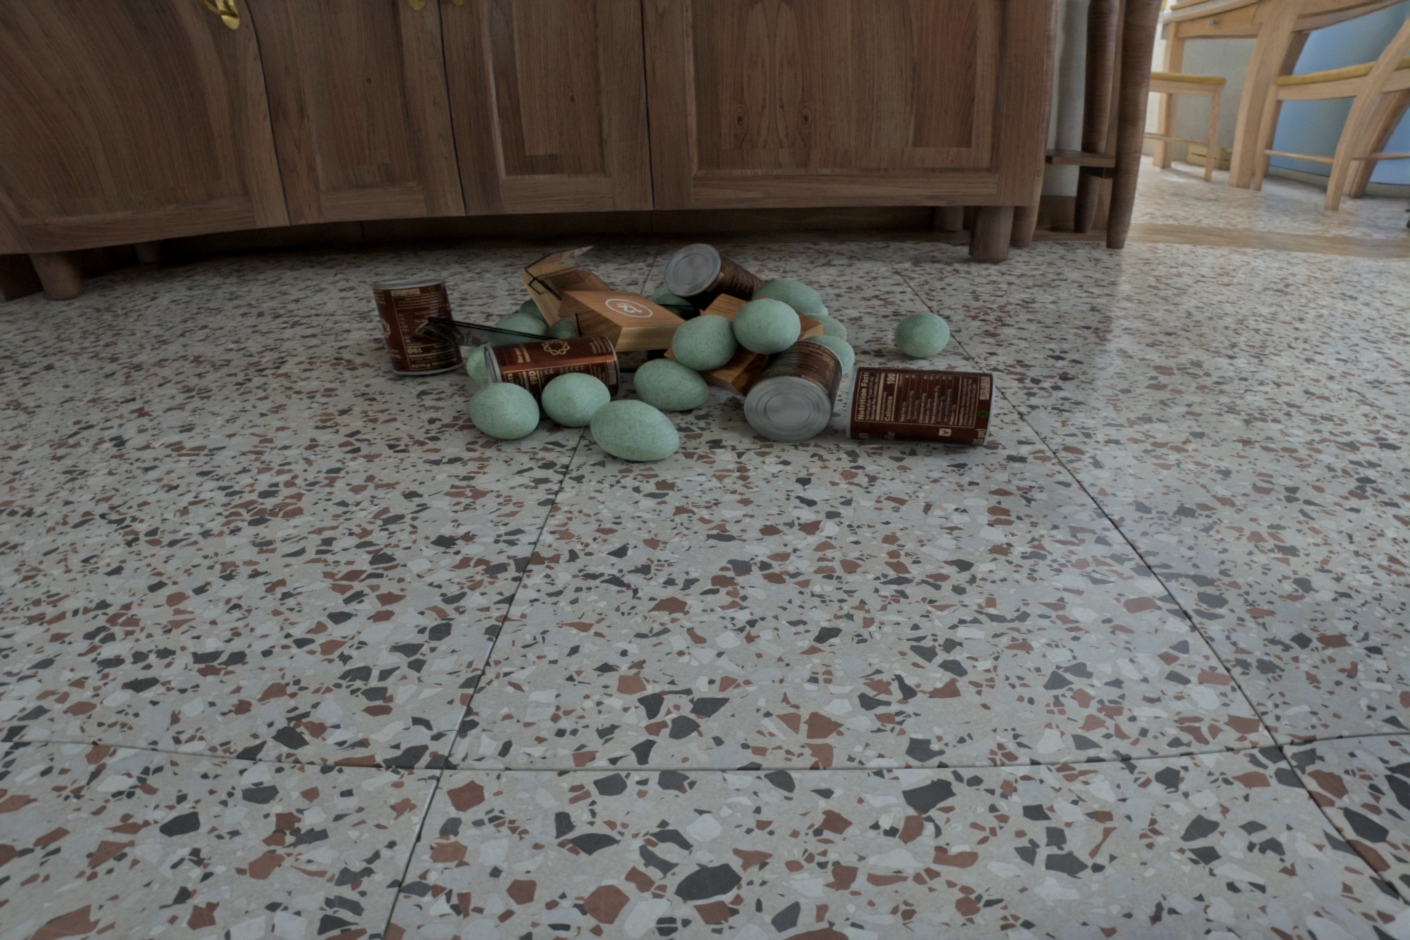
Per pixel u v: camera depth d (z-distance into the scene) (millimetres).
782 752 406
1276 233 1847
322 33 1182
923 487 663
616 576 553
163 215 1347
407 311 896
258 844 350
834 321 944
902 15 1174
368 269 1519
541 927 317
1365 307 1211
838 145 1293
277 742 414
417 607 525
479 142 1292
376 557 582
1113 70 1567
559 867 345
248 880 330
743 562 566
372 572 564
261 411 854
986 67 1219
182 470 724
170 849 343
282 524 629
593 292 929
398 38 1198
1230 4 2567
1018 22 1170
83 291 1506
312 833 359
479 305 1241
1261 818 347
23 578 556
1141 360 945
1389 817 343
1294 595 510
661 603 523
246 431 804
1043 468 690
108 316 1315
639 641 488
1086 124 1597
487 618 513
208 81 1220
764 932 314
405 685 456
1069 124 1651
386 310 899
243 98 1236
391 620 513
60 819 357
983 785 382
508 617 513
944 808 371
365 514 641
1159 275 1358
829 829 362
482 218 1775
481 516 634
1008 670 458
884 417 707
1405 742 383
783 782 388
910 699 438
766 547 583
